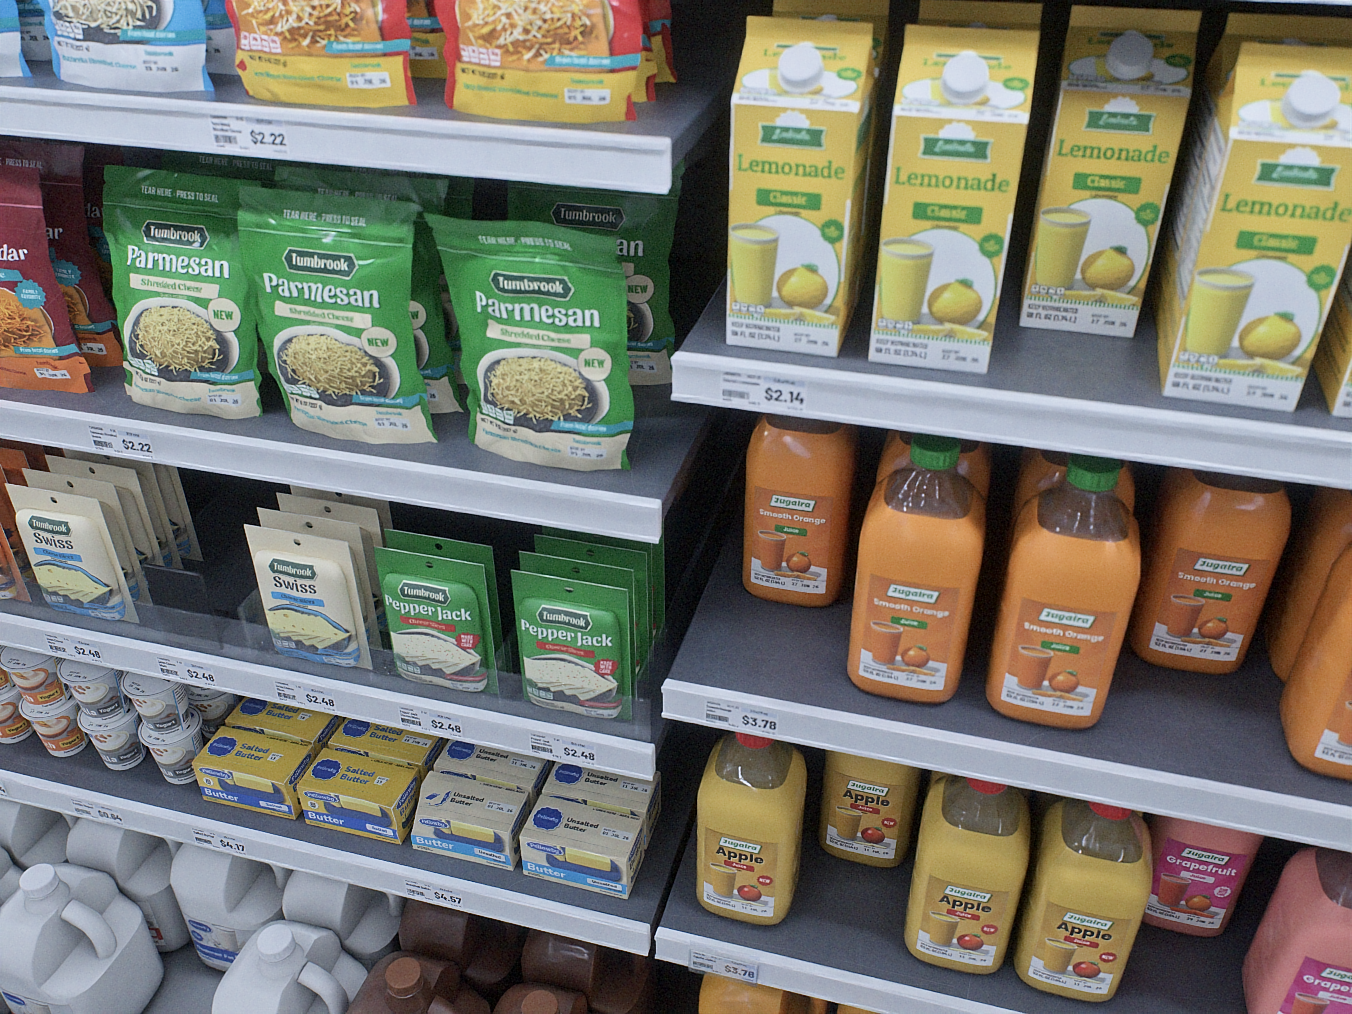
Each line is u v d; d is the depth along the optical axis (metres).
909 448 1.065
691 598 1.296
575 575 1.122
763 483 1.112
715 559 1.391
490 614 1.175
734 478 1.441
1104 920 1.094
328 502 1.201
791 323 0.936
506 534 1.436
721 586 1.217
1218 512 1.004
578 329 0.989
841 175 0.860
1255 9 1.171
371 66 0.943
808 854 1.328
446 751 1.374
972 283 0.878
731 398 0.942
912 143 0.834
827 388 0.915
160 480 1.315
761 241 0.905
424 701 1.186
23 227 1.090
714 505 1.486
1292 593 1.060
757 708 1.066
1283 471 0.851
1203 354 0.859
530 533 1.437
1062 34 1.231
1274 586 1.212
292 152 0.953
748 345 0.958
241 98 0.983
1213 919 1.207
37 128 1.008
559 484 1.039
